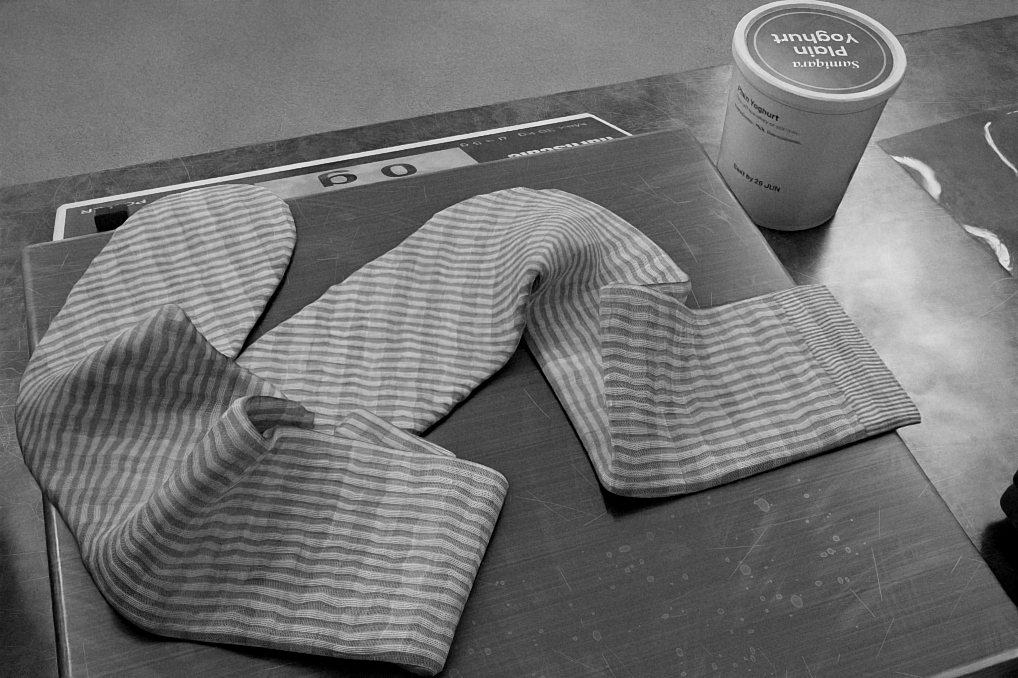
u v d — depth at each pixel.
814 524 0.434
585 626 0.401
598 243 0.513
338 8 2.388
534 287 0.478
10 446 0.557
